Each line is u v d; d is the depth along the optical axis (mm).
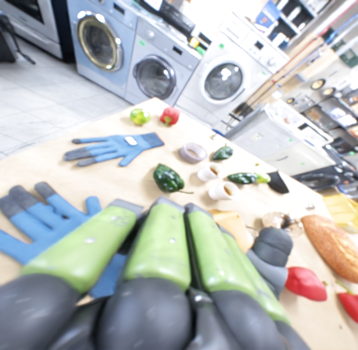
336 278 419
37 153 235
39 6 1279
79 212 205
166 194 309
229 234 71
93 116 1410
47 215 186
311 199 728
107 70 1530
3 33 1197
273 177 571
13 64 1325
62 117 1226
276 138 1726
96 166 271
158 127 455
